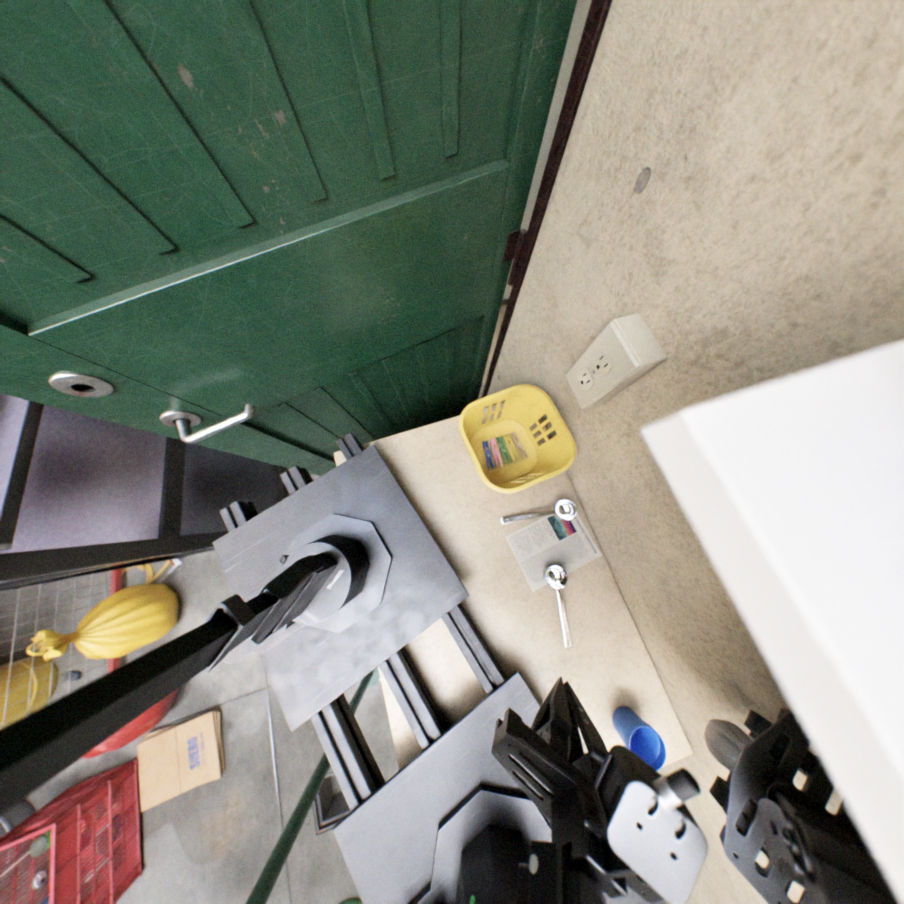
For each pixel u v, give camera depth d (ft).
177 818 3.406
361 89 0.742
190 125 0.666
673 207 0.719
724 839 0.686
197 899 3.203
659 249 0.786
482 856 1.049
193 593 4.130
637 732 1.360
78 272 0.795
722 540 0.238
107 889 3.181
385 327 1.549
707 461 0.229
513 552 1.610
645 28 0.660
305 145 0.784
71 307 0.865
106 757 3.575
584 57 0.818
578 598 1.542
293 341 1.334
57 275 0.788
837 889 0.430
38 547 2.262
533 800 0.700
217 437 1.707
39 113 0.569
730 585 0.243
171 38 0.565
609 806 0.509
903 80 0.389
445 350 2.159
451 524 1.656
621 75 0.743
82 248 0.765
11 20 0.484
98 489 2.401
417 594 1.409
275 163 0.796
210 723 3.594
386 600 1.401
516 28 0.785
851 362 0.250
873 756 0.180
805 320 0.553
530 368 1.835
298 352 1.410
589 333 1.176
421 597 1.405
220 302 1.019
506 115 0.961
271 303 1.114
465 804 1.156
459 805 1.168
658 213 0.759
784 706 0.840
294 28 0.620
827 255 0.501
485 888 0.962
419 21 0.693
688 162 0.659
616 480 1.307
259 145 0.751
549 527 1.652
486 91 0.877
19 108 0.549
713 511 0.237
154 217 0.777
